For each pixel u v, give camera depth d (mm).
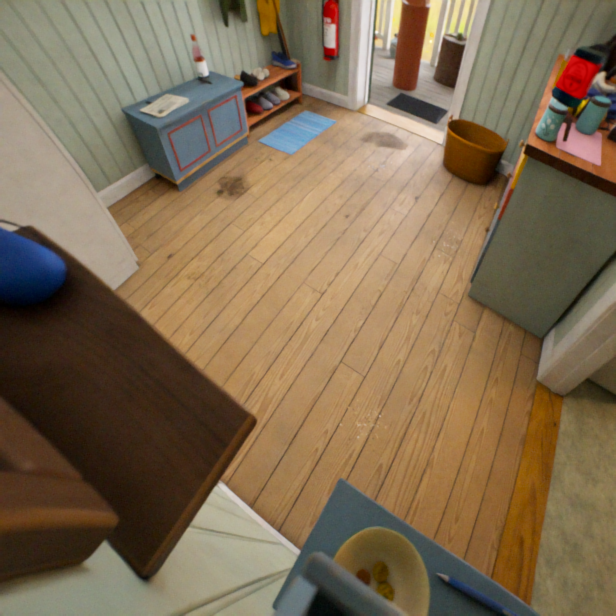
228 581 301
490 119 2411
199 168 2220
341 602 106
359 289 1796
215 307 1656
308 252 1914
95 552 180
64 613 136
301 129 2719
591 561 1158
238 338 1572
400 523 384
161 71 1998
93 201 1388
